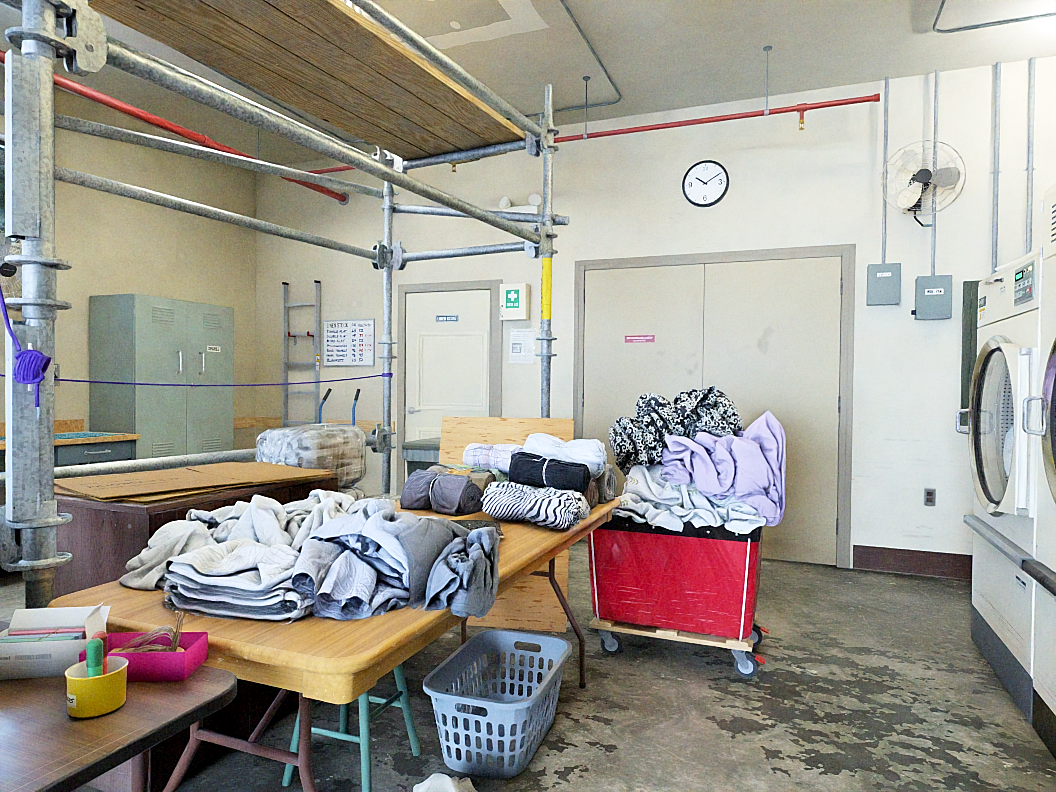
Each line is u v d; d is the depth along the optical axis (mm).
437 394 5770
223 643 1194
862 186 4538
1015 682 2635
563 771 2137
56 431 4732
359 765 2158
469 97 3168
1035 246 4184
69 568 2055
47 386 1432
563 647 2510
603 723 2443
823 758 2227
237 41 2641
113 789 1994
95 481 2261
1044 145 4161
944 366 4372
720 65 4302
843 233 4584
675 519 2846
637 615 2968
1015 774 2146
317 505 1730
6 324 1379
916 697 2675
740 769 2158
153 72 1630
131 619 1297
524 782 2075
